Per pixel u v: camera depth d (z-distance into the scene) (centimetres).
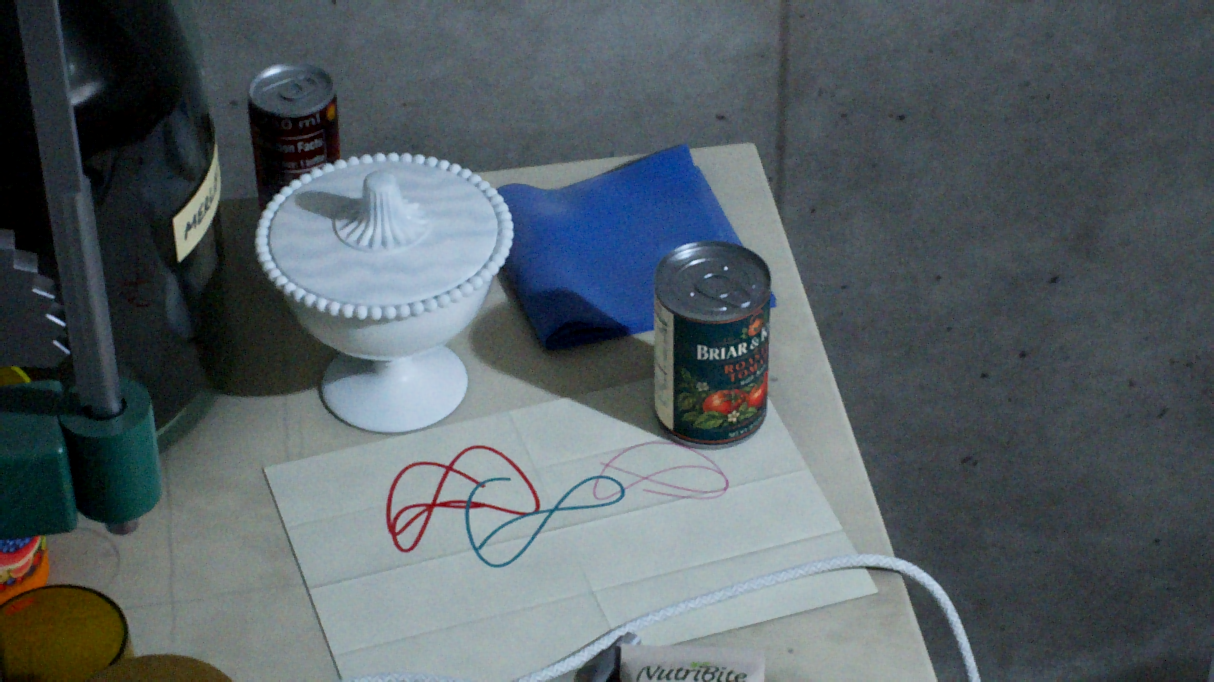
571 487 178.5
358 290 173.7
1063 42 209.2
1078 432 232.8
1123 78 212.1
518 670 167.6
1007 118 212.6
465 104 204.2
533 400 184.3
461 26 200.2
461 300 175.5
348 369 185.3
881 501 233.9
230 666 168.2
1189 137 216.4
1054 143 214.7
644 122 207.6
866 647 168.8
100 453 106.6
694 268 177.7
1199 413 233.7
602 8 201.2
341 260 175.3
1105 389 230.5
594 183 198.4
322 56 199.9
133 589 172.7
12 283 102.7
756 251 194.8
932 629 243.9
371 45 200.0
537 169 201.3
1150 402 232.1
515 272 191.7
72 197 100.7
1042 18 207.7
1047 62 210.1
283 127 186.2
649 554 174.3
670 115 207.6
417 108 203.7
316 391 185.1
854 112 210.0
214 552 174.8
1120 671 250.8
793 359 186.9
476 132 205.8
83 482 107.8
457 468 179.8
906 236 217.8
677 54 204.5
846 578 172.7
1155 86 213.0
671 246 194.4
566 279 190.3
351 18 198.4
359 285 173.9
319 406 184.1
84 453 106.8
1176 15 209.4
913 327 223.3
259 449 181.3
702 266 177.9
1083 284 223.5
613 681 167.1
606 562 173.8
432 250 175.9
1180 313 226.9
